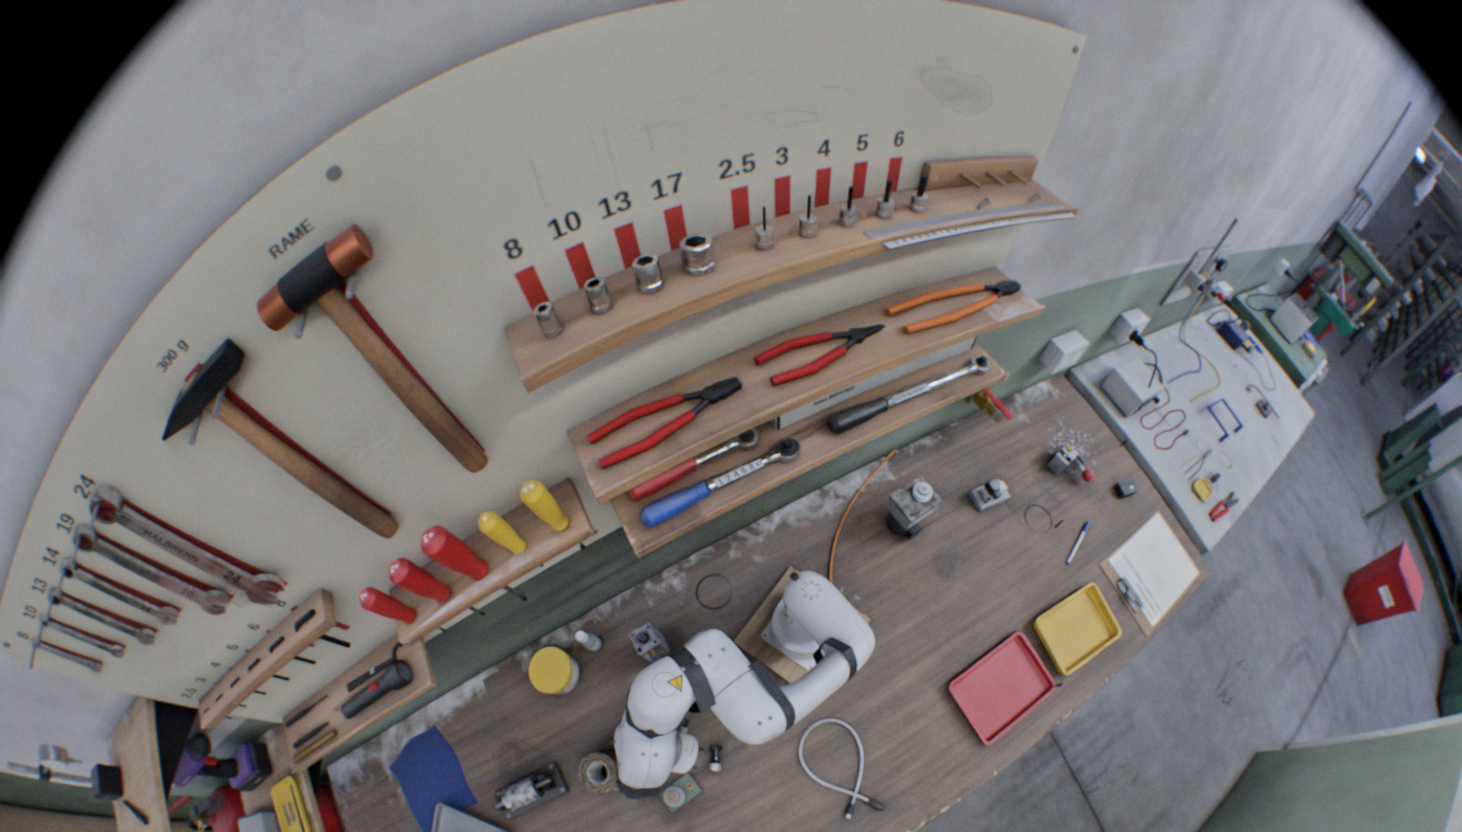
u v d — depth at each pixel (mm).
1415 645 1705
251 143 103
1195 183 583
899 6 208
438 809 873
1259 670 1787
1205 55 250
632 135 262
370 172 176
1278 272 1334
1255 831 1228
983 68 283
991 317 574
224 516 287
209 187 101
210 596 315
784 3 192
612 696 977
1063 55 268
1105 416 1217
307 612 439
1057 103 338
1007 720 939
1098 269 793
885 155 369
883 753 932
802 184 373
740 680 619
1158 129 422
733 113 277
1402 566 1357
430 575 503
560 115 220
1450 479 1412
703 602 1038
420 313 297
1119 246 735
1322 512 2090
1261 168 557
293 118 113
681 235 373
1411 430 1810
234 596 359
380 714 598
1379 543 2007
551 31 157
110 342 103
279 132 114
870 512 1096
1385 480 2120
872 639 728
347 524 419
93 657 203
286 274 181
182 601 297
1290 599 1901
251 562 350
